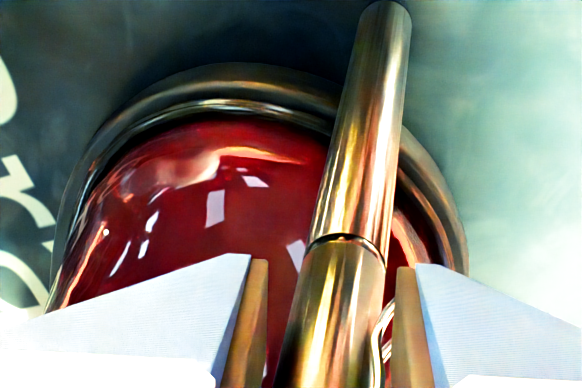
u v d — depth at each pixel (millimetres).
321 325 100
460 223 197
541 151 206
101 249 184
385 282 176
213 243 168
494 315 85
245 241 167
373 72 155
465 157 209
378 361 98
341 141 137
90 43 207
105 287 184
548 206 213
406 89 202
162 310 83
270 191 166
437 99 203
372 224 119
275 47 202
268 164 168
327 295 105
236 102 177
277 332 173
